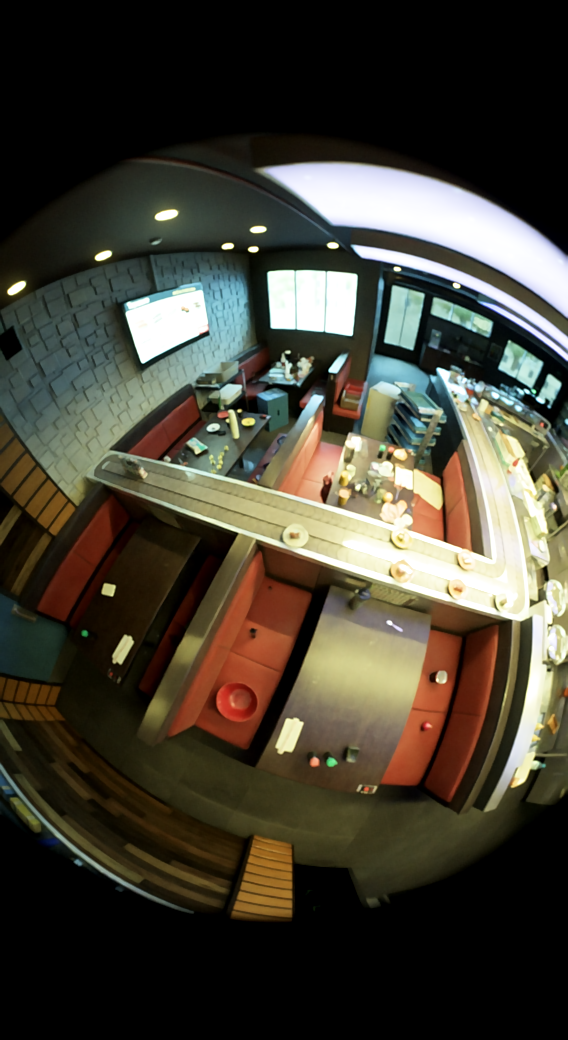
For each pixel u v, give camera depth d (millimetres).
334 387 3036
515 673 791
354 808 1033
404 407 2707
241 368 3564
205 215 607
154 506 1782
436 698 1265
